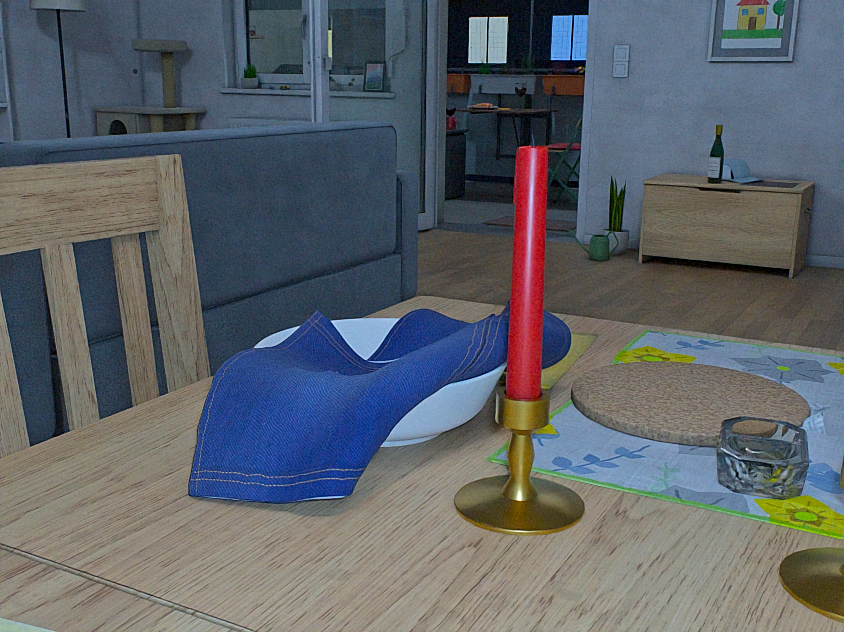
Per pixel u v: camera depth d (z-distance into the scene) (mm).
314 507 615
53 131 6739
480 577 533
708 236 5139
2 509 609
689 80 5445
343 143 3521
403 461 689
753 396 801
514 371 591
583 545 570
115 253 1008
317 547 564
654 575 538
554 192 7995
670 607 506
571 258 5470
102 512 606
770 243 4995
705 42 5363
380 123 3790
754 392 812
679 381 838
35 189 908
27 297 2392
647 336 1023
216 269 3007
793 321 4121
